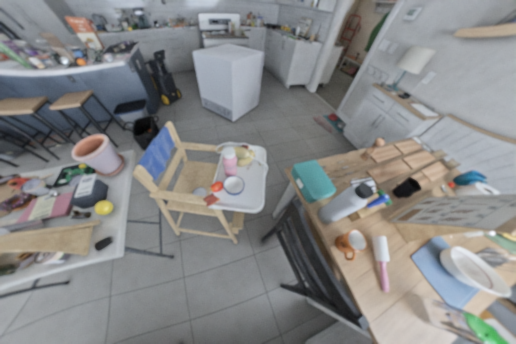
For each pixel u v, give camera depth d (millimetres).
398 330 398
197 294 989
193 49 3000
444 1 1089
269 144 1970
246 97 2117
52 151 1657
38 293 869
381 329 399
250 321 914
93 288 919
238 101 2013
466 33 949
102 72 1547
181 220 1305
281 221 726
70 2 2156
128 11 2434
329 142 2097
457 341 565
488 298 466
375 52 1669
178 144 824
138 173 536
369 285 481
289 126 2245
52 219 537
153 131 1686
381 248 513
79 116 1818
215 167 995
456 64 1089
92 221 538
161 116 2202
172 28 2534
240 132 2076
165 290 981
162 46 2749
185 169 969
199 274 1069
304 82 3036
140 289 963
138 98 1964
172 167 802
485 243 590
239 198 672
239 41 2121
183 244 1187
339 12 1920
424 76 1290
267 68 3664
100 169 637
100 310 851
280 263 1154
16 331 778
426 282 483
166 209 812
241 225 1016
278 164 1775
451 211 481
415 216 565
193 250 1167
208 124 2140
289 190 910
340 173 796
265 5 3047
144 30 2402
